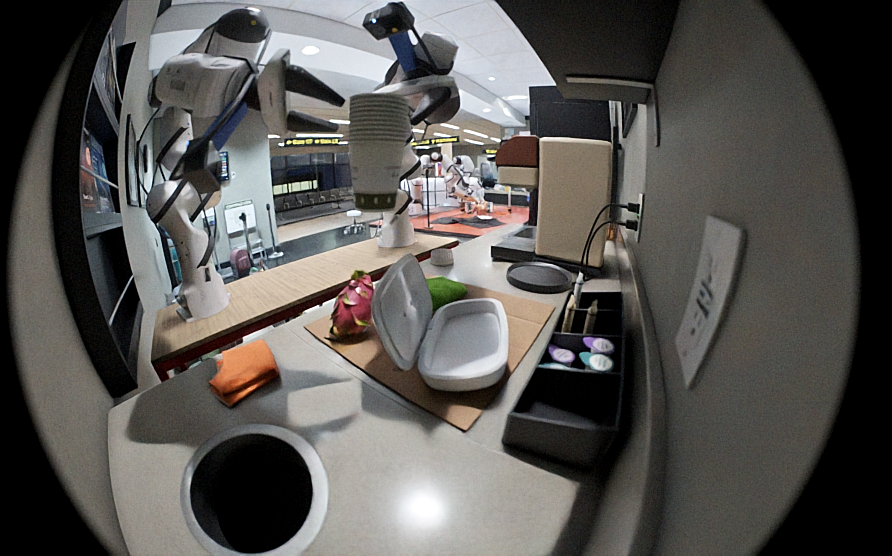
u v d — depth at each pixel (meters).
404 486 0.209
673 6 0.077
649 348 0.232
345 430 0.274
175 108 0.382
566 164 0.642
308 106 4.387
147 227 1.413
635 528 0.073
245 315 0.586
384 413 0.304
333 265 0.947
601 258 0.665
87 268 0.166
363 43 2.013
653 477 0.101
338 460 0.233
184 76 0.170
